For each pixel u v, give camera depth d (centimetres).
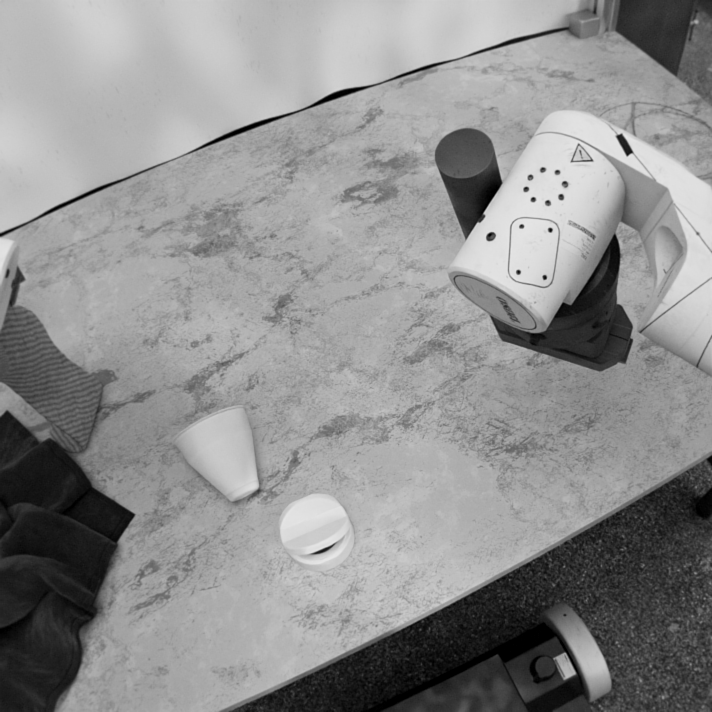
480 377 70.1
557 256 33.6
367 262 79.3
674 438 65.1
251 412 69.3
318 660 55.8
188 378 72.0
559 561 138.3
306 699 126.0
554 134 34.6
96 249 83.6
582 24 101.3
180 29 78.0
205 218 85.1
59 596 57.3
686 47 239.2
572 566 137.6
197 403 70.2
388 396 69.5
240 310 76.5
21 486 63.8
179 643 56.9
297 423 68.3
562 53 101.6
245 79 88.9
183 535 62.5
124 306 78.0
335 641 56.6
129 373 72.8
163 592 59.5
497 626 132.0
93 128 82.4
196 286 78.9
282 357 72.7
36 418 70.3
